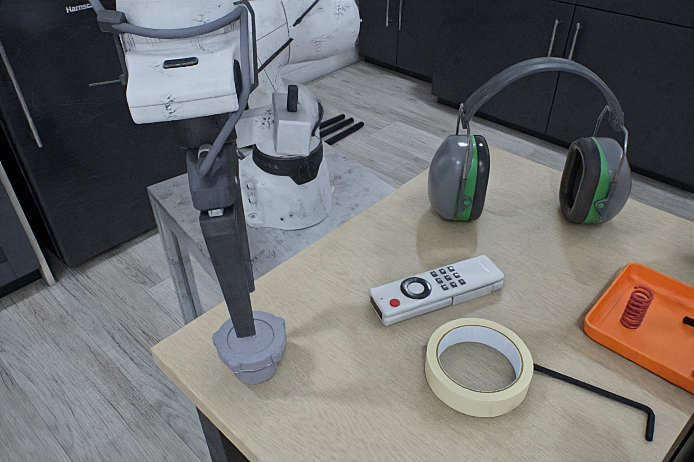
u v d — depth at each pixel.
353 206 1.034
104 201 1.685
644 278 0.620
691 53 1.819
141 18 0.343
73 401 1.365
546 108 2.267
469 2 2.291
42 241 1.790
